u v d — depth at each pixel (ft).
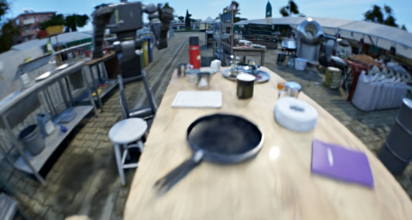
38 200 2.572
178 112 2.096
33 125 3.596
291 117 1.620
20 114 2.610
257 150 1.327
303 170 1.180
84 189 3.394
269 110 2.106
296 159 1.301
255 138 1.553
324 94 9.071
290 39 14.516
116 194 3.454
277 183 1.100
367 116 6.452
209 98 2.367
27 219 1.645
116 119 6.729
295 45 14.777
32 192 2.699
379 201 0.704
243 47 8.838
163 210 0.930
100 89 8.121
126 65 4.395
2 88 2.428
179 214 0.911
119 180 3.872
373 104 6.731
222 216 0.899
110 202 3.218
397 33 12.040
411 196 1.885
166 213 0.912
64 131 4.582
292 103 1.918
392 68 7.221
